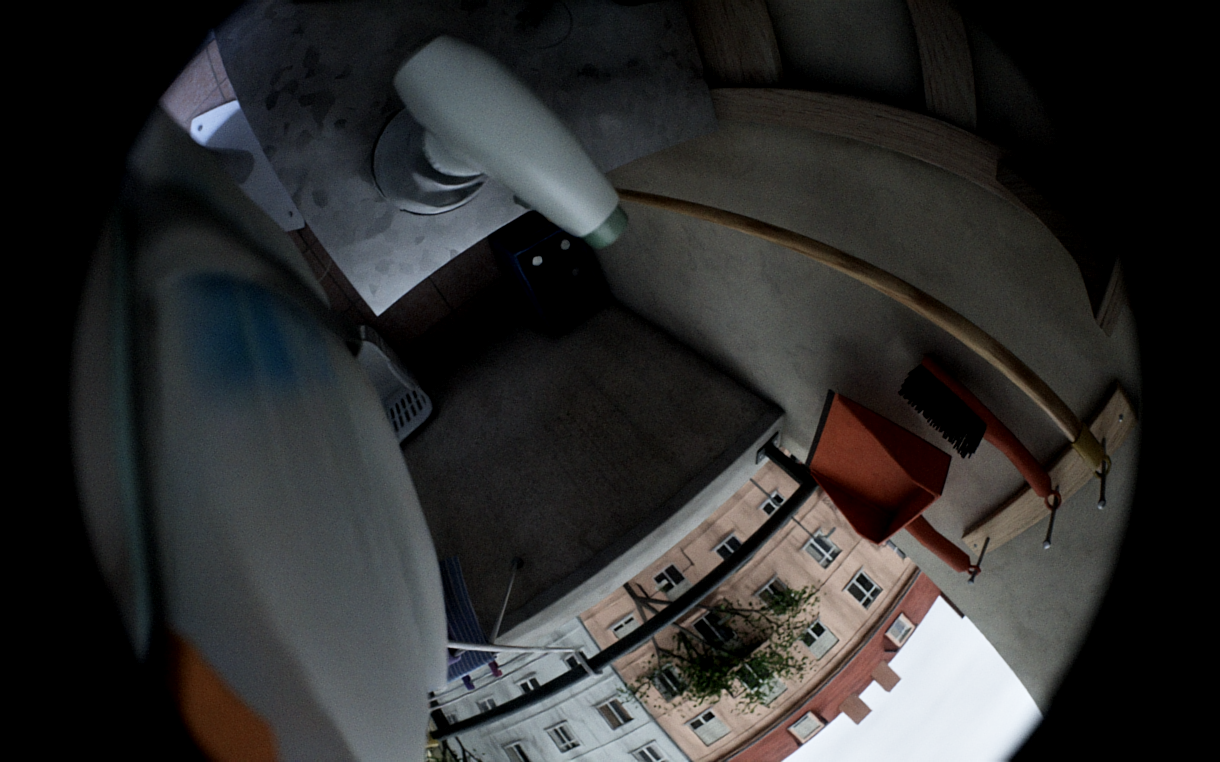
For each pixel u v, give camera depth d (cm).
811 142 26.9
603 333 105.3
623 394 88.4
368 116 15.4
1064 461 11.5
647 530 63.4
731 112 28.2
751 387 75.8
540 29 16.9
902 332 32.5
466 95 5.5
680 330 88.6
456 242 25.8
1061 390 11.7
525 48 17.7
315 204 17.0
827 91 18.5
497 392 104.3
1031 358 15.2
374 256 22.4
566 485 77.5
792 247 34.2
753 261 50.1
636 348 97.0
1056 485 12.8
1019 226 10.8
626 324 104.6
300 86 10.1
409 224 22.6
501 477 84.3
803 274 42.7
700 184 47.3
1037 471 15.1
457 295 109.4
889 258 28.4
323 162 15.5
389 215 21.3
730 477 69.8
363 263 22.1
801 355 54.2
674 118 28.3
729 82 25.9
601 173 8.7
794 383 60.6
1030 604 15.7
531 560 68.5
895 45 9.6
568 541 69.0
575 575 61.8
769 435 70.0
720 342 75.6
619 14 18.1
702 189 47.8
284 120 11.1
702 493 65.4
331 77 11.3
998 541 24.1
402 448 103.8
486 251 106.4
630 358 95.4
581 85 22.2
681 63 24.1
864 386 44.1
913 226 23.0
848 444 44.4
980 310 20.1
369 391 6.4
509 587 54.8
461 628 40.2
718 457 67.9
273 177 50.5
